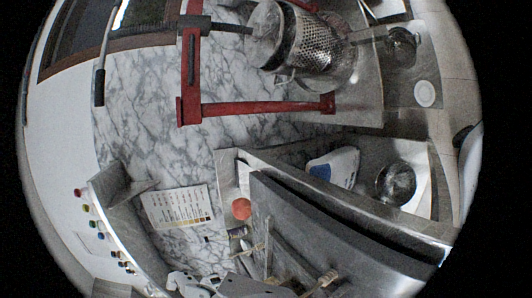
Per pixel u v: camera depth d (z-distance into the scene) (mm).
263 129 642
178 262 504
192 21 233
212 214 562
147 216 445
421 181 301
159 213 461
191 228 534
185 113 260
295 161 745
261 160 384
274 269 284
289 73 371
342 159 581
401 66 319
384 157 526
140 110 422
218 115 302
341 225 145
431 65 189
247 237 593
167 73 451
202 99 519
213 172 563
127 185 378
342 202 161
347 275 92
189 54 215
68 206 224
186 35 239
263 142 648
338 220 163
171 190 483
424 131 385
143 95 422
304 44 277
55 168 201
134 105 410
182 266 513
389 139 499
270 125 655
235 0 456
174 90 471
